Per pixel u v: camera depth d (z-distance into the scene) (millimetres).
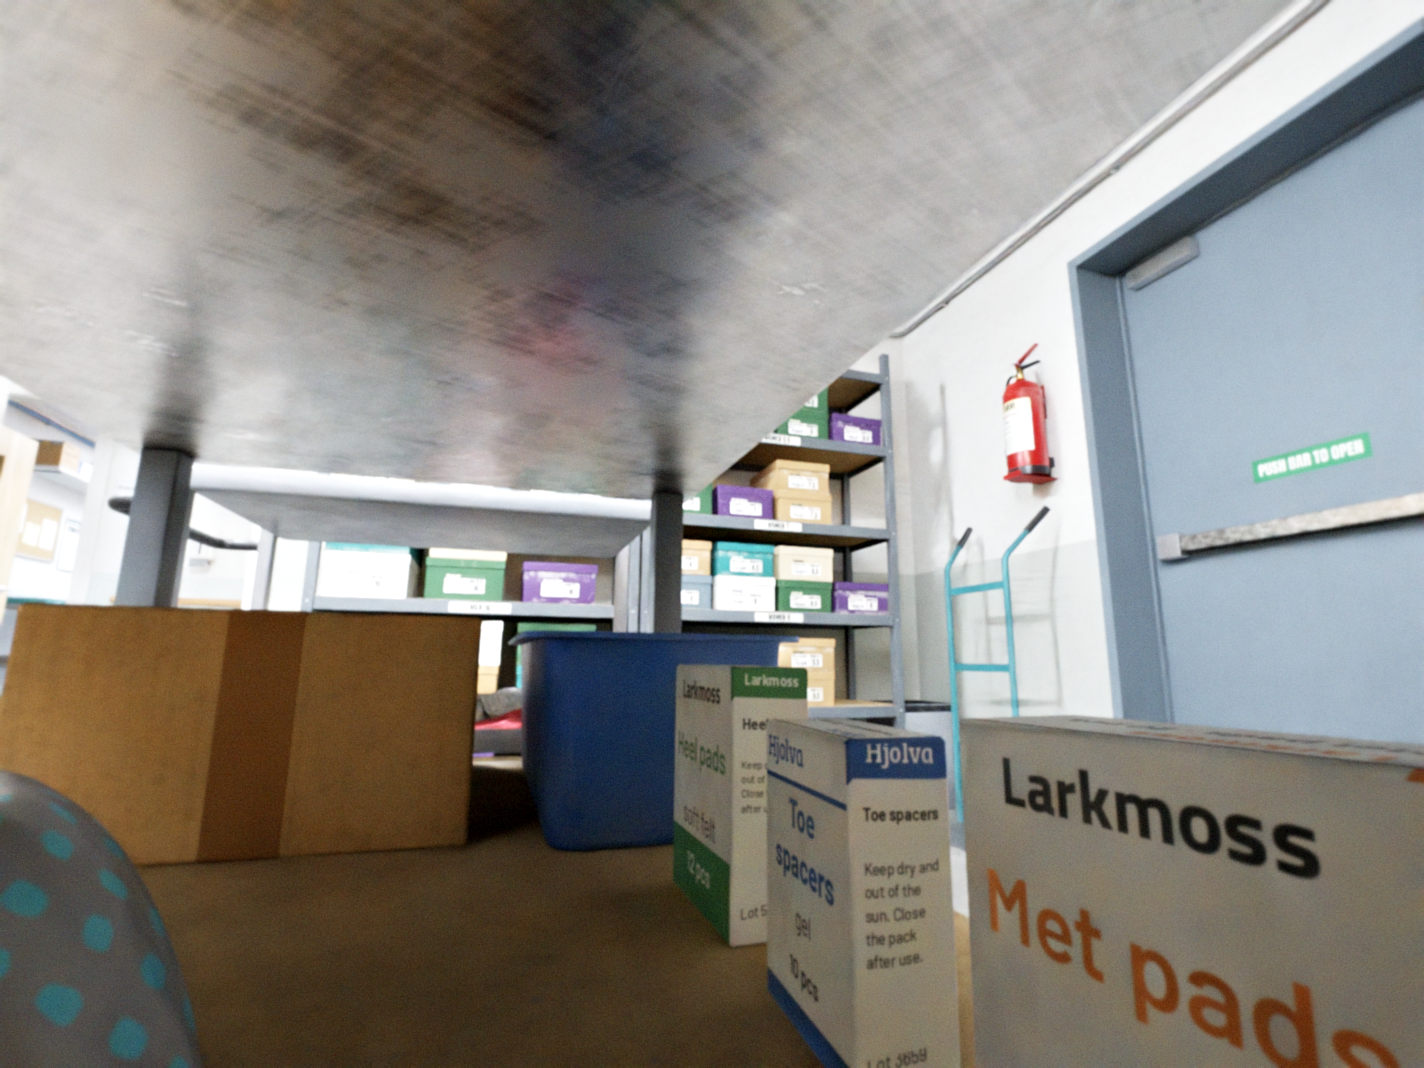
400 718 425
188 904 316
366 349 492
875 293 410
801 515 2692
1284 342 1924
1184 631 2163
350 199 328
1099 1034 116
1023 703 2543
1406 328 1647
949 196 322
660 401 588
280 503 946
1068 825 126
